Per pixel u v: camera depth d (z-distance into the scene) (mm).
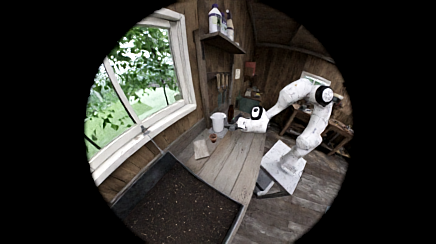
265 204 824
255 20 716
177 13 167
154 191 326
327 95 191
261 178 930
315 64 870
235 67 922
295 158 473
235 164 511
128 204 205
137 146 274
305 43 706
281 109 421
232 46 428
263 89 1938
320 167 1044
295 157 470
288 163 527
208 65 523
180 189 345
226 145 638
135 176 295
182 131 560
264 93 1989
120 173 225
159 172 374
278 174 534
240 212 255
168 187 336
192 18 233
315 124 311
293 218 584
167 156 405
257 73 1717
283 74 1427
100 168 146
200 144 573
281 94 358
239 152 584
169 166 437
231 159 541
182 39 272
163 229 185
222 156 561
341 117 943
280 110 431
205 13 257
